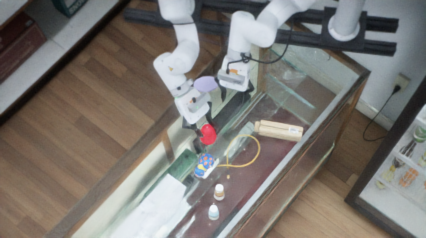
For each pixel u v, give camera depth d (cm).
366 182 237.7
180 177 203.1
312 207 283.6
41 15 300.2
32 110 297.1
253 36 155.3
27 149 290.5
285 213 282.4
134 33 312.2
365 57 261.4
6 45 276.1
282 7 157.9
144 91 301.8
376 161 216.1
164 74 166.1
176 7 149.9
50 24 298.7
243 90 170.5
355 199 261.9
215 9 203.8
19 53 284.7
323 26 198.5
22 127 294.1
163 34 312.4
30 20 280.4
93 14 301.1
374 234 279.7
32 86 289.4
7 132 293.1
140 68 305.9
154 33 312.5
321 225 280.7
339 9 186.3
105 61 306.7
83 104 298.8
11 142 291.5
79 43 303.5
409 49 237.0
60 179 285.9
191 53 161.7
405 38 233.3
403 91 261.1
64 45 295.2
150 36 311.9
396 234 262.8
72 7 296.1
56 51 294.1
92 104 298.9
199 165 183.9
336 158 291.9
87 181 285.8
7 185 284.4
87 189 284.5
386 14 229.6
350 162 291.3
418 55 236.3
